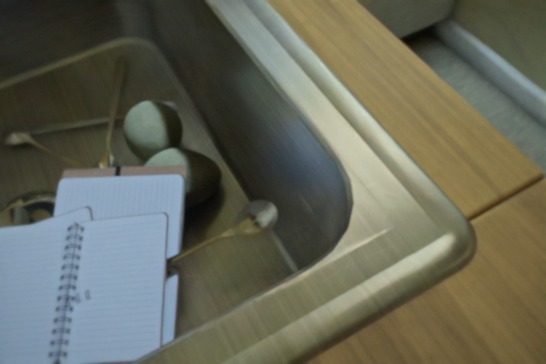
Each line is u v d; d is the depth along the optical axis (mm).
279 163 361
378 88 304
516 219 247
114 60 597
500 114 1451
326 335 215
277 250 441
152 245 390
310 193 328
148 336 359
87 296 381
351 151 274
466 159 270
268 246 444
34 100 564
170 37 522
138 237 395
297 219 377
